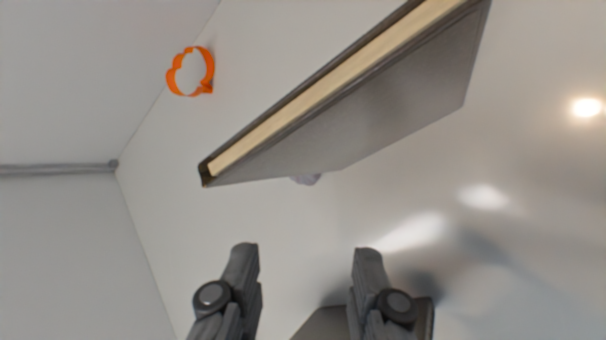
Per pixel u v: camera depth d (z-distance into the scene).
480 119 0.283
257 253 0.124
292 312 0.422
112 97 0.534
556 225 0.255
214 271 0.517
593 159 0.240
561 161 0.251
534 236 0.263
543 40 0.255
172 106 0.569
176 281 0.585
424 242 0.317
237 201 0.477
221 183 0.172
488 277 0.285
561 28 0.248
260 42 0.436
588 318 0.245
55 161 0.599
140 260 0.634
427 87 0.160
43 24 0.372
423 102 0.192
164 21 0.458
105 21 0.410
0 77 0.400
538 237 0.262
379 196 0.343
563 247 0.252
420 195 0.317
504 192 0.275
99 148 0.637
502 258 0.278
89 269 0.552
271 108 0.135
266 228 0.444
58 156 0.591
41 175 0.587
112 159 0.694
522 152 0.266
